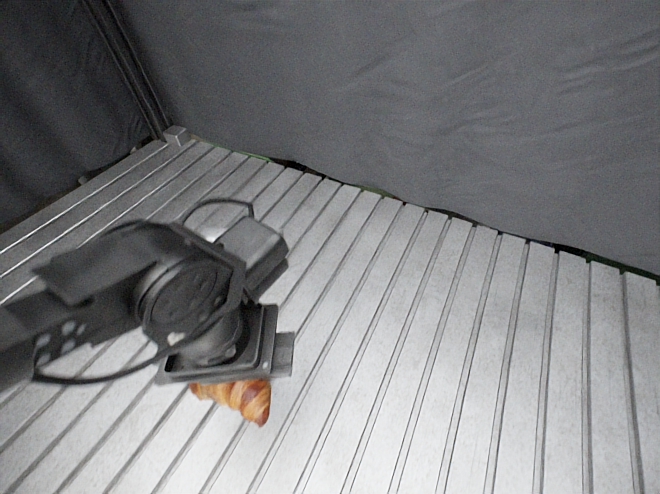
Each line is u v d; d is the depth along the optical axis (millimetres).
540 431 578
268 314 460
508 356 645
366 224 839
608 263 933
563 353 640
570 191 696
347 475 531
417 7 599
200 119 986
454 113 682
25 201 845
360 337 650
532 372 619
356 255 765
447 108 678
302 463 539
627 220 701
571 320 679
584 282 733
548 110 613
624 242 733
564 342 653
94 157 934
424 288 715
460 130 705
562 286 725
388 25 637
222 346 391
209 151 1012
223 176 933
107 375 315
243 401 447
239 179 925
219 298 337
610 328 673
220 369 413
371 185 904
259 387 454
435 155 755
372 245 783
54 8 794
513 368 621
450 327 664
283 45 753
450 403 586
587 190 686
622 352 646
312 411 578
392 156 817
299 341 646
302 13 687
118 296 278
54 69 810
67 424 580
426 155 761
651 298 715
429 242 790
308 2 668
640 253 736
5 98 765
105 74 907
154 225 329
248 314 460
